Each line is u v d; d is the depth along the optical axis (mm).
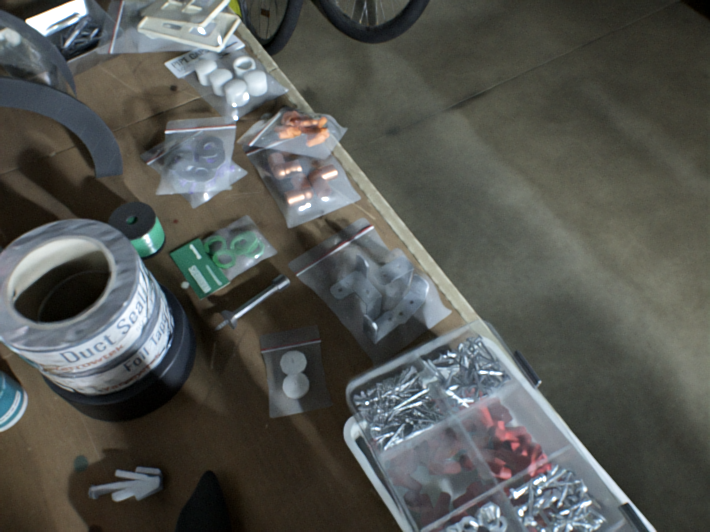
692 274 1681
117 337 449
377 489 460
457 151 1924
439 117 2005
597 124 1988
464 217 1784
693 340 1574
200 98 758
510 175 1871
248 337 582
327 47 2192
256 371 564
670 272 1684
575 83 2092
